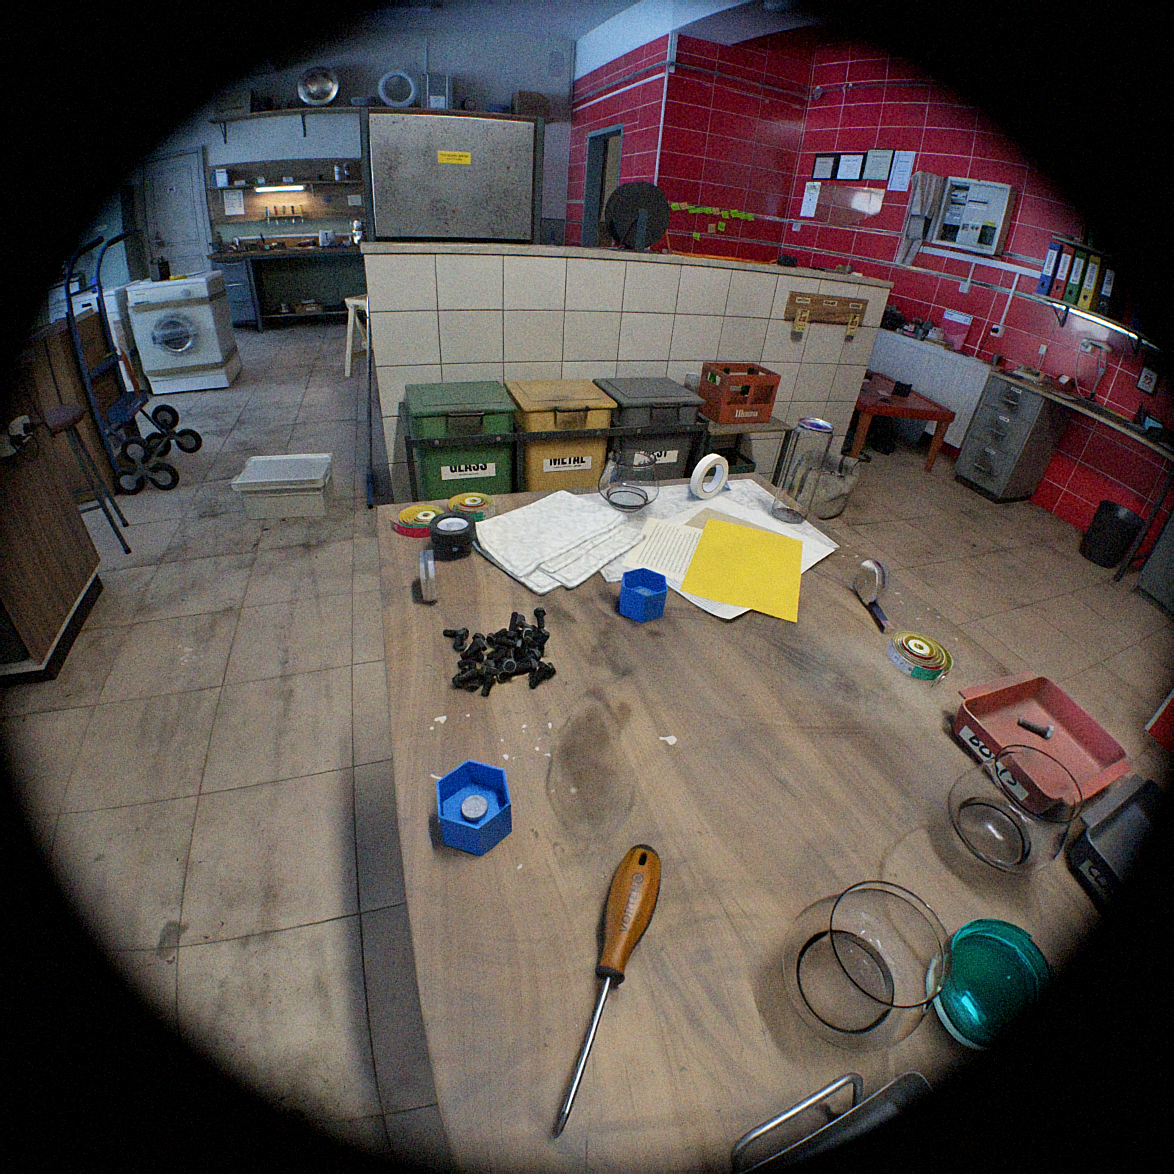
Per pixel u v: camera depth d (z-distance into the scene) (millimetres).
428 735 478
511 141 1833
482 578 681
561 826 417
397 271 1848
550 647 585
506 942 343
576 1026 304
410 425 2189
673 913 366
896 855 408
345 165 5351
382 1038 904
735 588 699
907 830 427
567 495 842
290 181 5235
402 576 672
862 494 3107
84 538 1766
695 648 601
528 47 5312
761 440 2840
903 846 415
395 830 1264
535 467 2073
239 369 4301
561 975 328
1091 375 2778
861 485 3217
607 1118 263
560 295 2090
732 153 4458
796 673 579
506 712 507
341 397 3888
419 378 2094
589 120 5449
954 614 2172
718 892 381
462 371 2135
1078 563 2654
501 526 756
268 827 1230
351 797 1324
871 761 486
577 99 5495
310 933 1046
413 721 490
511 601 646
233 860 1151
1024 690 541
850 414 2942
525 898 369
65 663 1568
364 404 3780
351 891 1132
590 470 2164
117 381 2545
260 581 2019
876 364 4192
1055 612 2243
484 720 497
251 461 2456
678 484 958
